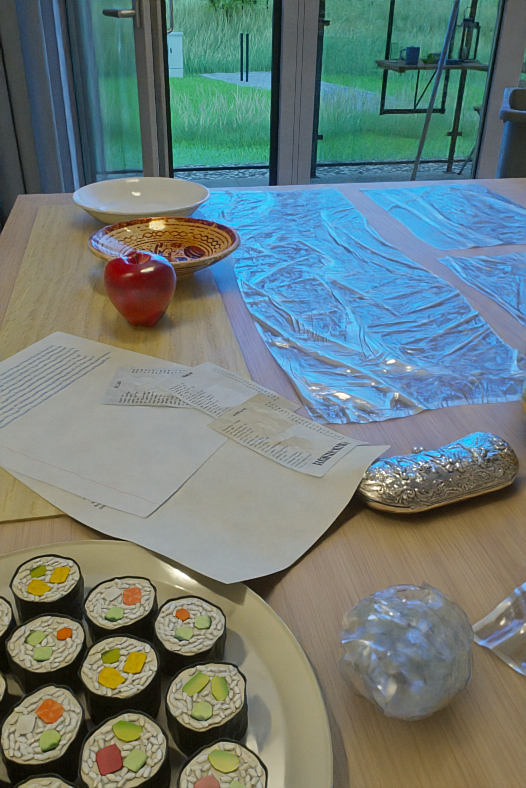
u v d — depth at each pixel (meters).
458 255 1.020
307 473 0.541
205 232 0.970
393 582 0.451
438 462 0.519
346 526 0.498
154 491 0.522
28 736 0.318
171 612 0.387
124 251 0.928
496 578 0.456
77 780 0.326
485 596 0.442
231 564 0.444
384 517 0.507
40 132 2.355
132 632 0.380
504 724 0.364
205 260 0.842
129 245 0.946
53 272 0.928
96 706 0.343
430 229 1.130
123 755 0.311
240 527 0.494
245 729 0.348
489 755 0.349
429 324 0.804
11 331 0.767
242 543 0.480
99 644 0.365
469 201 1.289
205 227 0.975
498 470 0.524
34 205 1.223
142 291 0.731
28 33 2.190
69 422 0.604
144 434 0.589
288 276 0.933
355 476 0.516
